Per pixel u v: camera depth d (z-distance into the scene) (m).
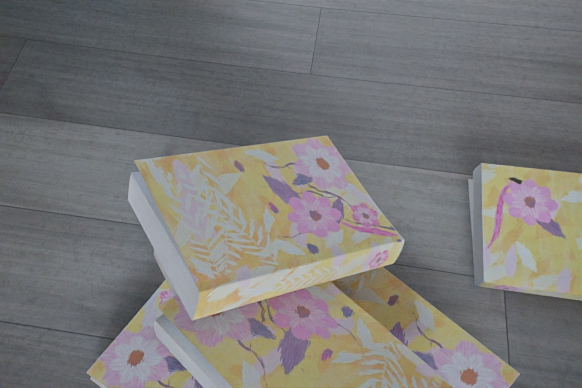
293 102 0.722
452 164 0.669
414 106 0.715
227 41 0.780
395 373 0.420
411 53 0.762
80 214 0.642
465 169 0.665
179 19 0.804
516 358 0.553
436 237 0.620
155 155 0.683
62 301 0.589
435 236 0.621
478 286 0.591
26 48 0.777
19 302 0.589
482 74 0.740
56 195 0.656
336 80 0.740
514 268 0.568
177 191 0.447
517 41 0.769
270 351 0.409
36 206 0.648
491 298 0.584
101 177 0.667
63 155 0.685
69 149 0.689
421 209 0.638
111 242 0.623
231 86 0.738
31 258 0.615
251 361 0.399
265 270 0.420
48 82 0.745
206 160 0.483
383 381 0.413
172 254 0.418
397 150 0.681
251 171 0.491
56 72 0.754
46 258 0.614
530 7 0.802
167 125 0.706
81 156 0.684
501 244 0.579
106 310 0.583
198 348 0.396
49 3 0.823
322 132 0.697
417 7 0.807
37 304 0.588
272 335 0.419
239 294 0.412
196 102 0.725
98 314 0.581
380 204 0.643
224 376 0.386
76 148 0.690
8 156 0.685
